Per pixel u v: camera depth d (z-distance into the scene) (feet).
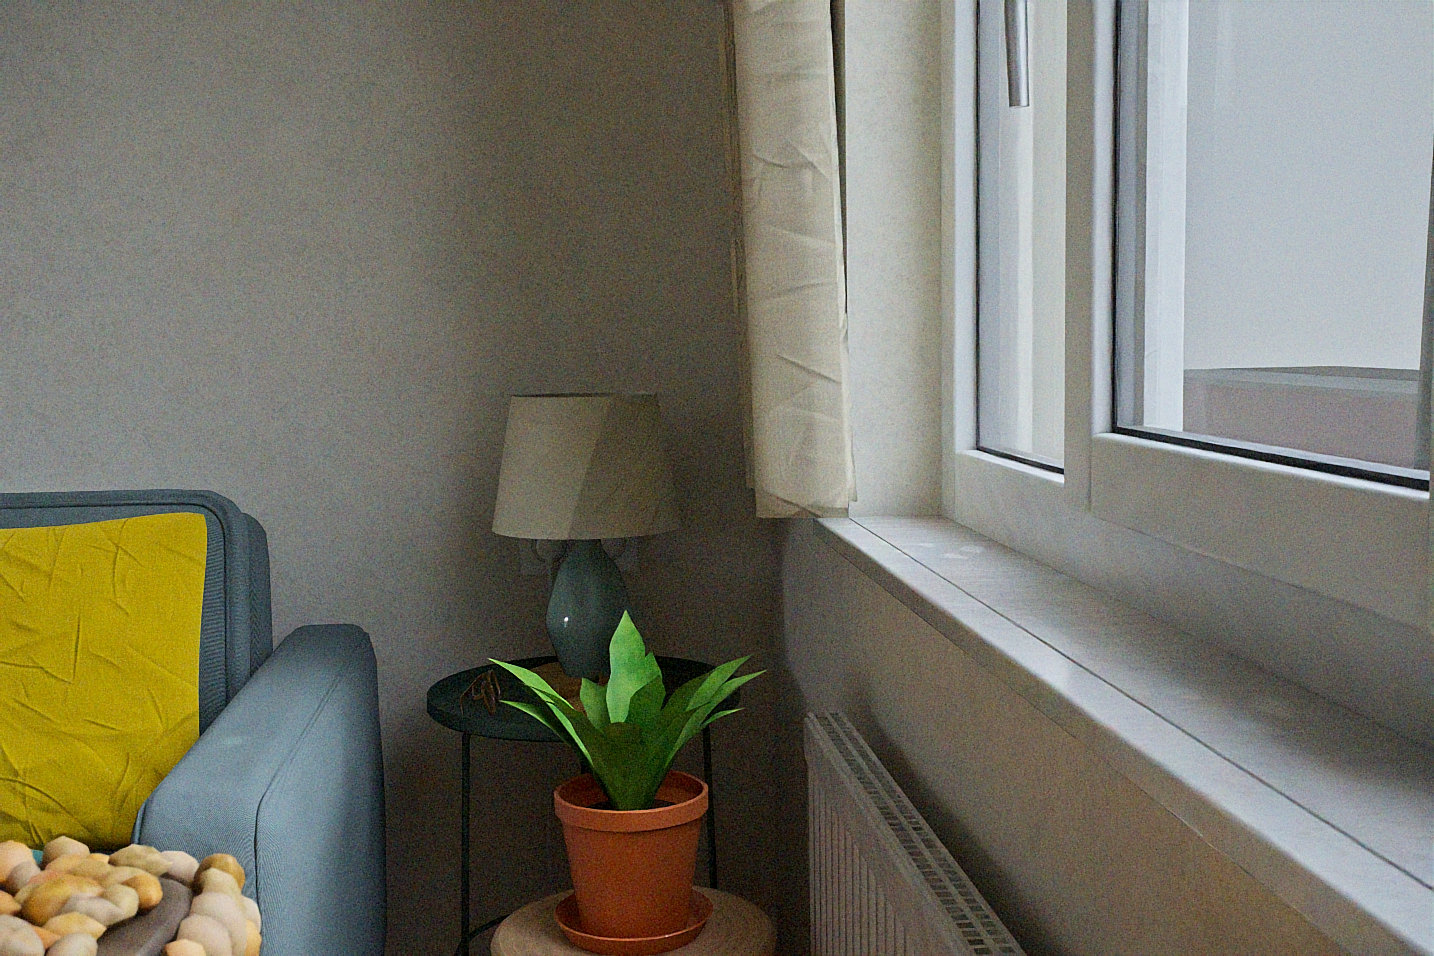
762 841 7.643
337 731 5.742
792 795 7.069
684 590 7.492
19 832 5.744
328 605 7.327
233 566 6.478
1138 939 2.840
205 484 7.220
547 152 7.242
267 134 7.108
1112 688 2.901
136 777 5.843
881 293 5.472
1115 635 3.386
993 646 3.321
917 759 4.563
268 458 7.238
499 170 7.227
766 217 4.988
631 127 7.270
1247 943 2.388
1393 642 2.575
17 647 5.888
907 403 5.516
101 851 5.850
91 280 7.088
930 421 5.531
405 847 7.467
